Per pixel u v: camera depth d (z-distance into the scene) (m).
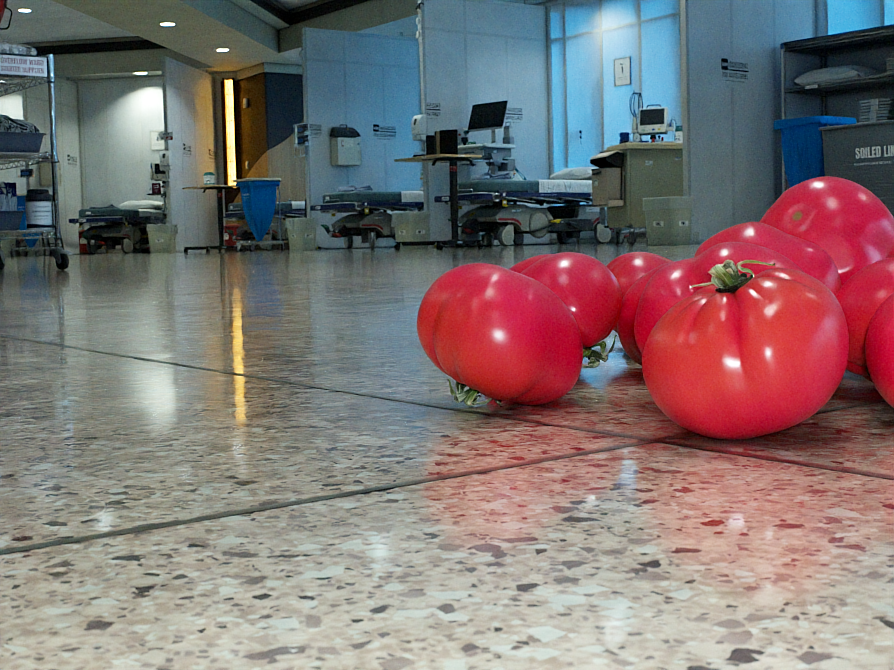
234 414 0.675
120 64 18.635
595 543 0.373
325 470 0.503
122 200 19.312
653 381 0.549
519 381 0.642
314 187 15.034
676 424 0.600
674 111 12.461
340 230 13.979
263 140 18.232
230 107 18.848
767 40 10.608
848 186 0.759
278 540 0.386
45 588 0.336
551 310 0.655
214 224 18.868
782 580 0.327
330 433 0.600
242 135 18.866
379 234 14.120
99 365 0.974
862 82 10.217
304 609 0.313
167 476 0.498
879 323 0.581
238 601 0.321
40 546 0.383
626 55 12.948
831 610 0.299
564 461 0.510
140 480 0.490
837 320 0.528
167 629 0.298
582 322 0.766
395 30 15.581
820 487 0.444
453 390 0.696
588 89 13.447
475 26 13.301
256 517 0.419
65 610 0.315
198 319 1.545
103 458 0.543
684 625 0.292
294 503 0.439
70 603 0.322
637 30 12.793
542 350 0.641
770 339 0.516
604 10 13.161
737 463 0.495
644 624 0.293
